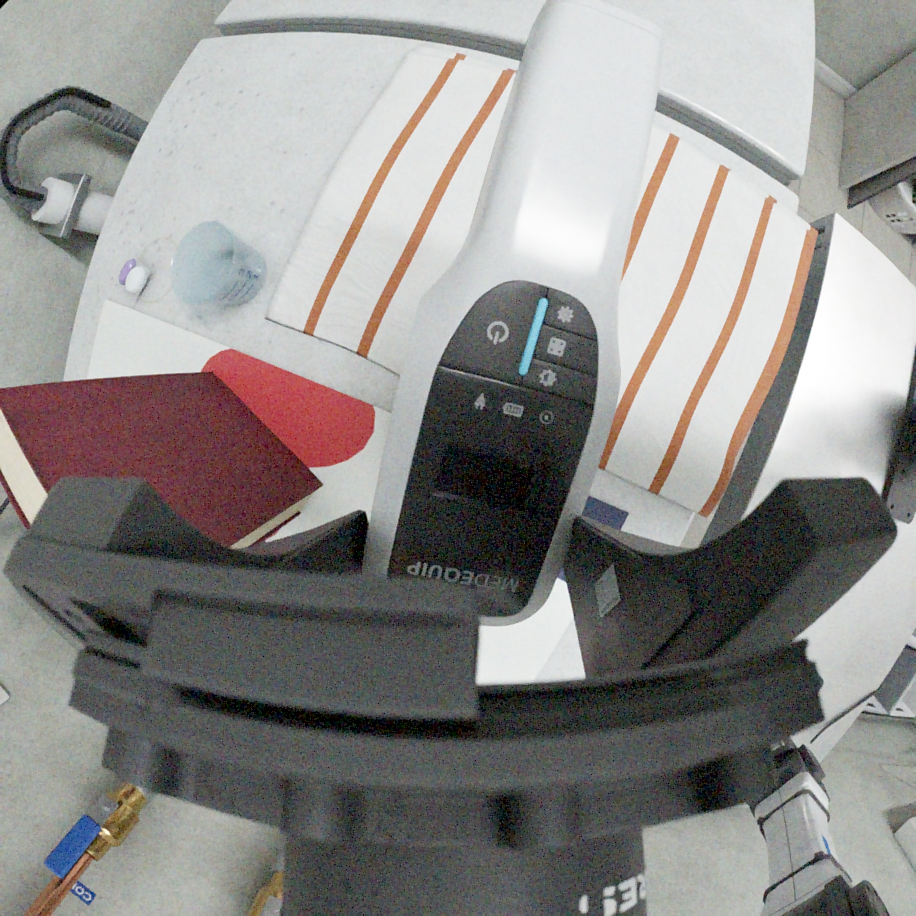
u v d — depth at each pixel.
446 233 0.311
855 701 0.377
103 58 0.235
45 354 0.416
